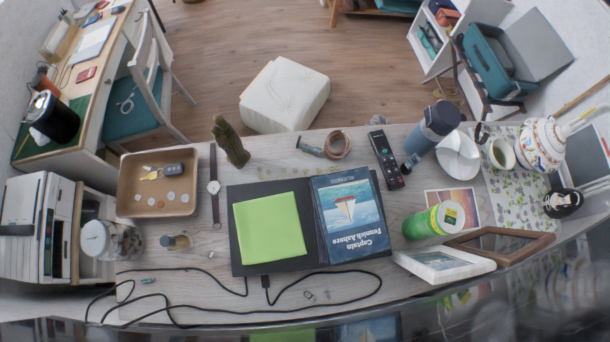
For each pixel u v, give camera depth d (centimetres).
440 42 165.2
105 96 94.6
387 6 186.1
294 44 189.3
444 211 42.7
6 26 58.6
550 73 92.6
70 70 87.4
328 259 48.1
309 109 139.7
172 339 14.3
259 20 199.1
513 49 114.1
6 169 69.5
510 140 69.5
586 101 78.2
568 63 83.9
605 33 55.9
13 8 59.4
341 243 48.9
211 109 166.4
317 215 52.0
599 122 72.4
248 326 52.8
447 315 12.8
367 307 57.7
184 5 208.4
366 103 172.5
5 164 68.9
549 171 55.5
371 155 65.0
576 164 85.4
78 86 83.9
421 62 188.6
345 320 17.3
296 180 57.2
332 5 189.5
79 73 85.2
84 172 97.5
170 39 190.6
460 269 37.2
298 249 51.2
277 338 14.7
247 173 62.1
